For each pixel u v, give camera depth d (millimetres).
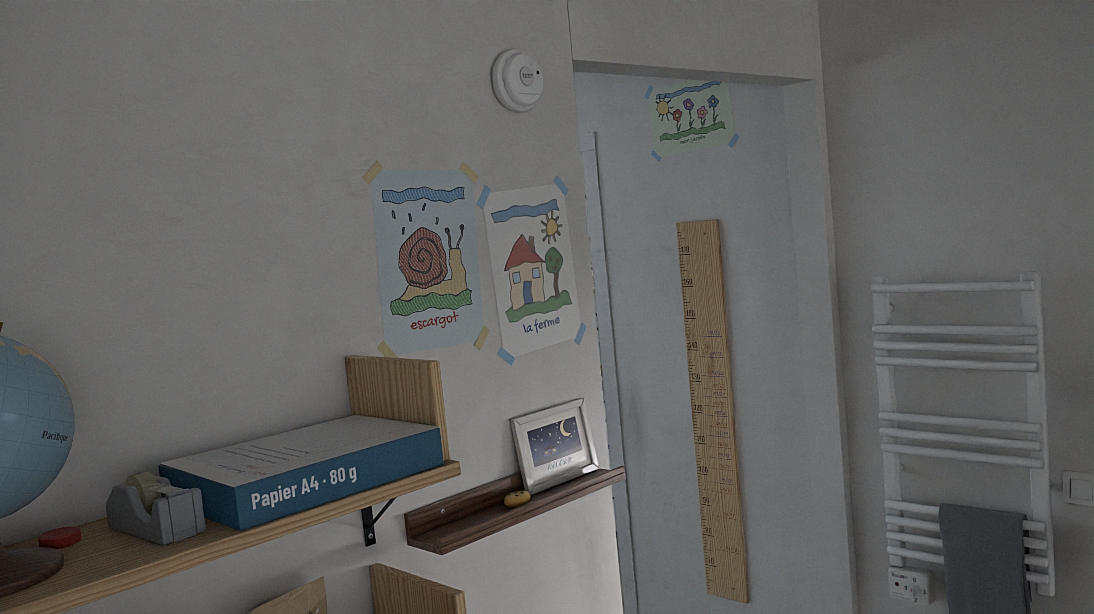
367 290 1434
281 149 1330
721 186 2740
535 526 1692
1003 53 2150
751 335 2735
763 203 2648
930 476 2408
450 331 1550
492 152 1621
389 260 1462
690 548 3006
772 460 2742
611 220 3058
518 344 1662
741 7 2189
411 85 1496
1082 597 2187
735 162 2695
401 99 1482
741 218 2706
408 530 1476
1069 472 2162
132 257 1179
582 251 1787
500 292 1631
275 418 1321
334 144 1393
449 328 1549
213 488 1075
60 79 1120
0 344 926
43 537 1045
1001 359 2244
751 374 2753
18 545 1069
